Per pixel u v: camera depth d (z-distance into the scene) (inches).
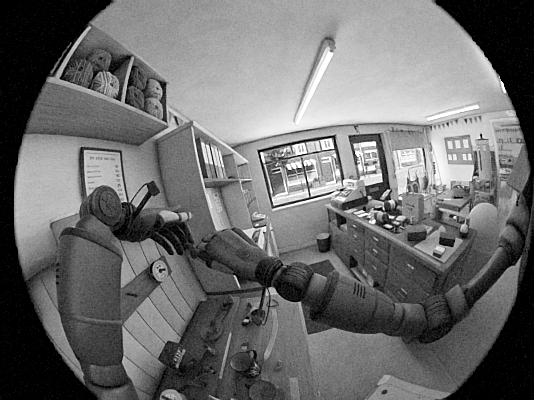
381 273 39.81
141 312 13.13
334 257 92.34
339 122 92.30
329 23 13.11
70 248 2.30
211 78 27.80
